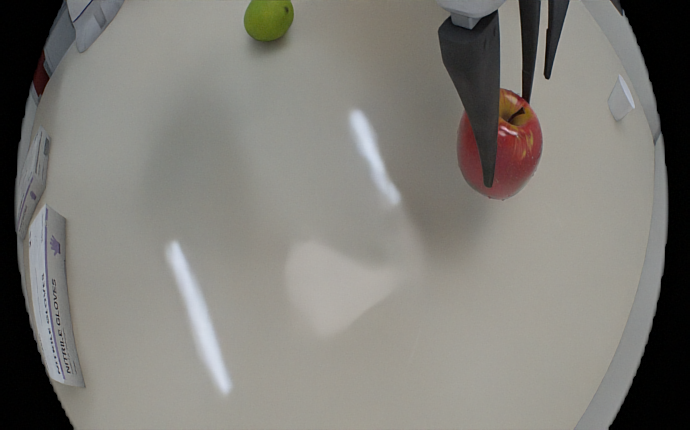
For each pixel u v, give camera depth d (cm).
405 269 28.3
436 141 32.6
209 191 30.5
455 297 27.5
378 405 24.4
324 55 36.2
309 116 33.3
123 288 26.7
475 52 9.6
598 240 29.1
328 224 29.6
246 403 24.1
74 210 29.4
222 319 26.5
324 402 24.5
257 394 24.4
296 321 26.8
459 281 28.0
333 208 30.1
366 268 28.4
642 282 24.5
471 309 27.1
